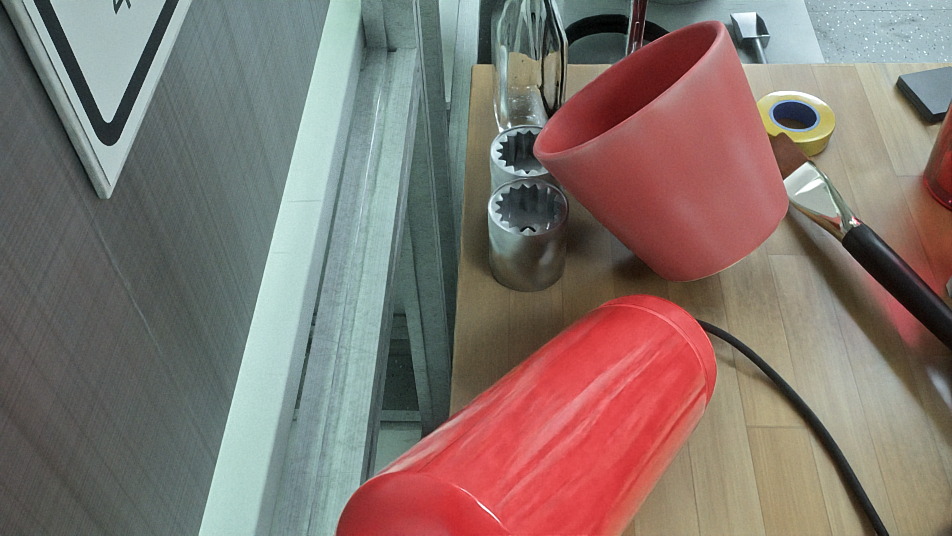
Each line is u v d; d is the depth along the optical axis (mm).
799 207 508
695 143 408
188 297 344
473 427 279
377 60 720
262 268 443
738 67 423
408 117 679
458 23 1808
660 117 399
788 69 602
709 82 404
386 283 572
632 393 326
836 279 486
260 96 437
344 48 684
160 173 316
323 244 582
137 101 286
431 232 896
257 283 435
